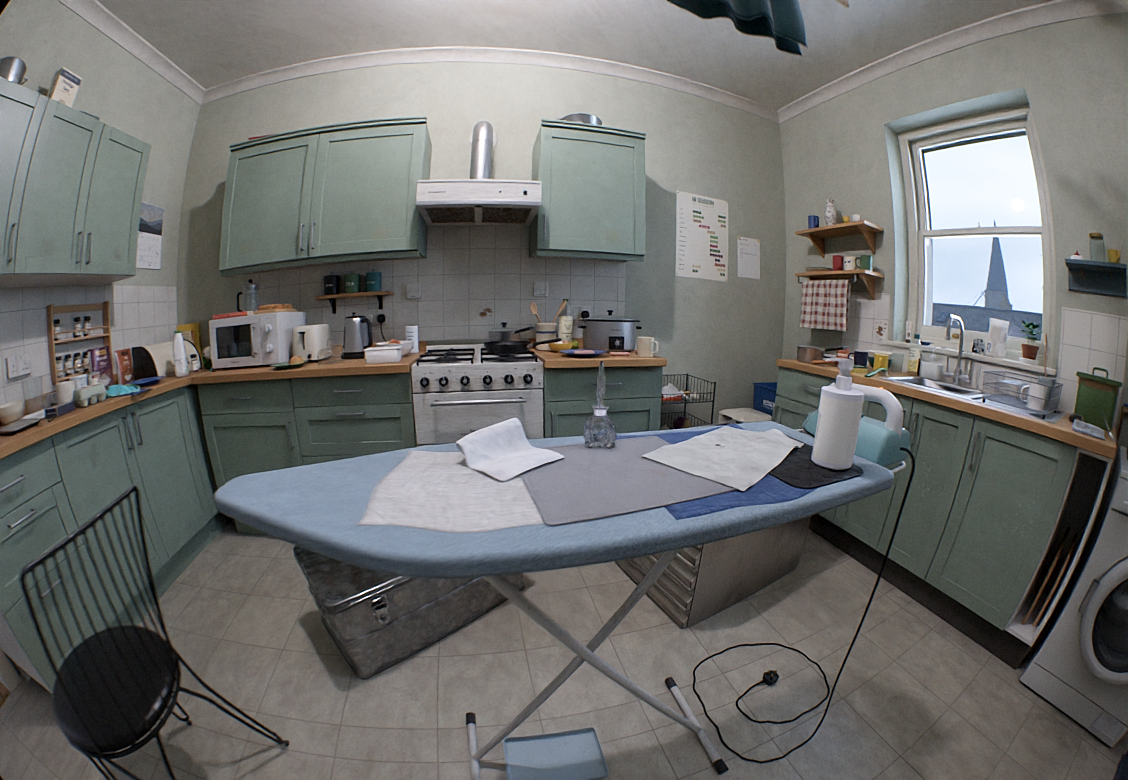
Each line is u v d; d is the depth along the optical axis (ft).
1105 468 1.423
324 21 3.816
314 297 6.274
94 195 1.964
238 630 3.117
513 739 2.625
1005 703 1.584
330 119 5.534
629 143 6.189
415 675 3.273
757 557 4.490
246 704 2.185
